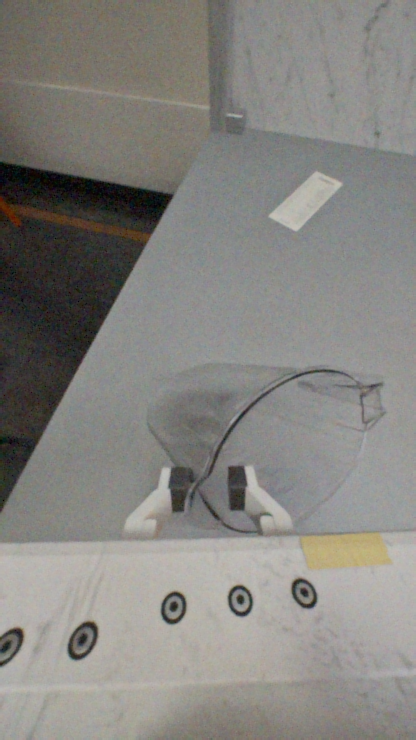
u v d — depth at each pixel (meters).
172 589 0.081
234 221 0.489
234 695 0.062
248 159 0.562
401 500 0.306
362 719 0.058
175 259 0.455
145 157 1.298
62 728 0.057
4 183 1.674
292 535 0.098
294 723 0.058
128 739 0.056
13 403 1.102
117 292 1.318
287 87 0.526
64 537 0.297
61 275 1.367
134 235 1.471
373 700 0.061
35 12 0.930
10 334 1.234
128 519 0.111
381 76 0.472
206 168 0.552
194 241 0.471
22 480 0.321
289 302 0.417
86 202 1.586
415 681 0.064
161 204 1.517
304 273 0.439
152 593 0.080
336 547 0.092
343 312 0.408
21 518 0.305
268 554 0.090
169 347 0.389
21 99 1.216
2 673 0.064
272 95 0.545
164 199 1.479
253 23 0.462
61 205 1.580
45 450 0.334
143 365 0.378
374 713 0.059
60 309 1.286
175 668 0.065
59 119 1.251
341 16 0.425
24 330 1.241
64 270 1.380
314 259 0.450
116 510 0.307
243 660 0.066
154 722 0.058
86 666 0.065
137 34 0.908
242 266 0.447
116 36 0.929
